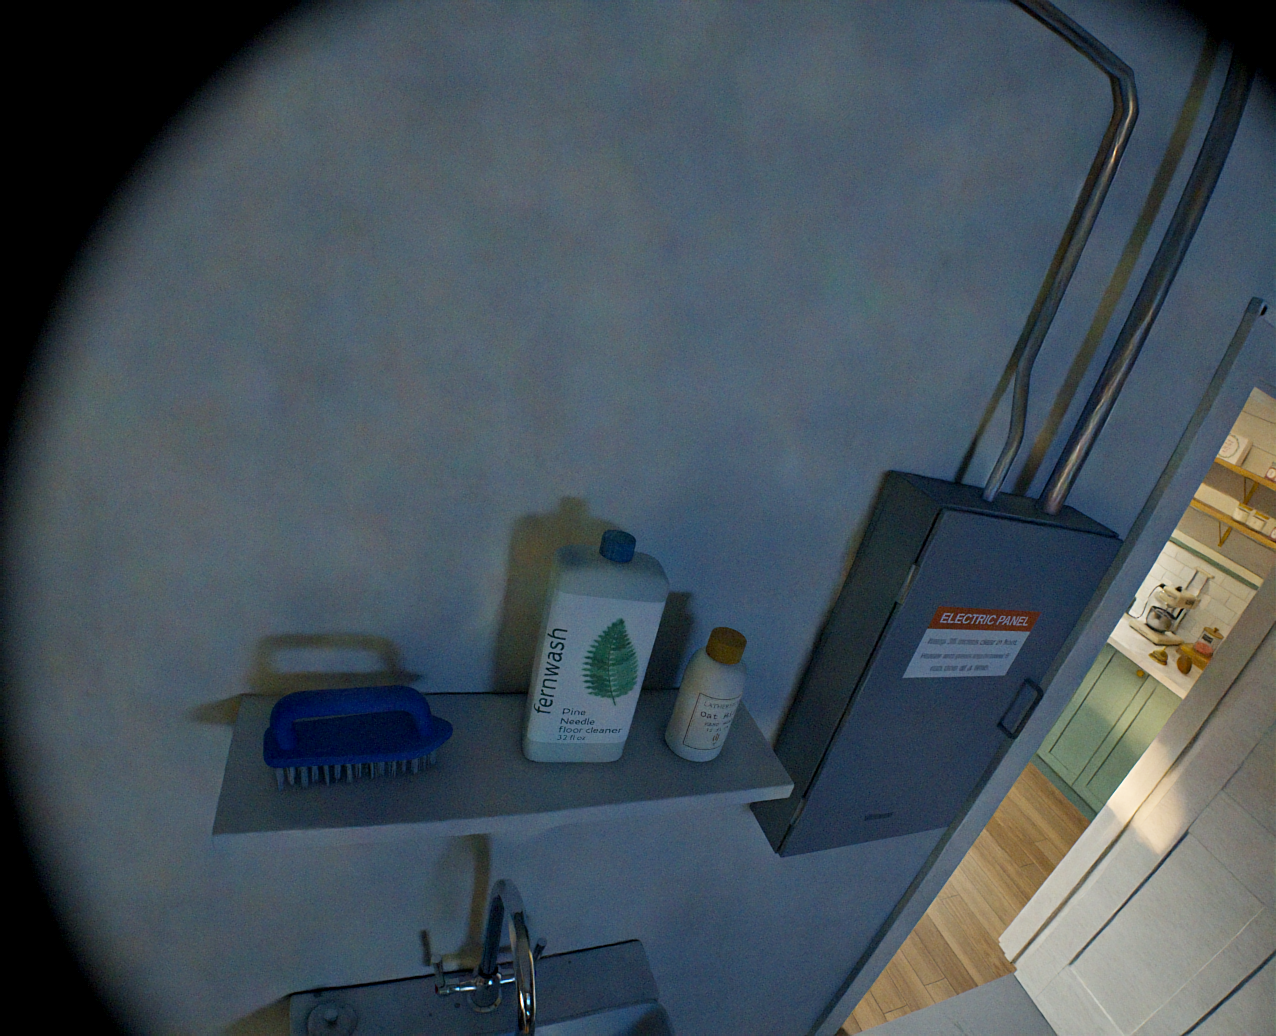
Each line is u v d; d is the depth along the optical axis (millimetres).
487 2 407
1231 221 791
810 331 653
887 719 885
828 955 1523
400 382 529
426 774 605
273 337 471
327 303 475
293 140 407
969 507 743
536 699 625
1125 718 3143
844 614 858
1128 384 879
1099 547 869
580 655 607
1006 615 864
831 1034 1828
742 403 666
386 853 802
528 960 703
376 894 834
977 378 769
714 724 708
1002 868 2842
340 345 495
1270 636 1703
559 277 535
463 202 476
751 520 750
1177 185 726
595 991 1031
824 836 987
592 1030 1018
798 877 1250
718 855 1098
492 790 614
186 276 422
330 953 861
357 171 436
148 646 549
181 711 595
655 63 472
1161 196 726
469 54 422
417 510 593
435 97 430
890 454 779
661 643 796
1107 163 654
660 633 787
